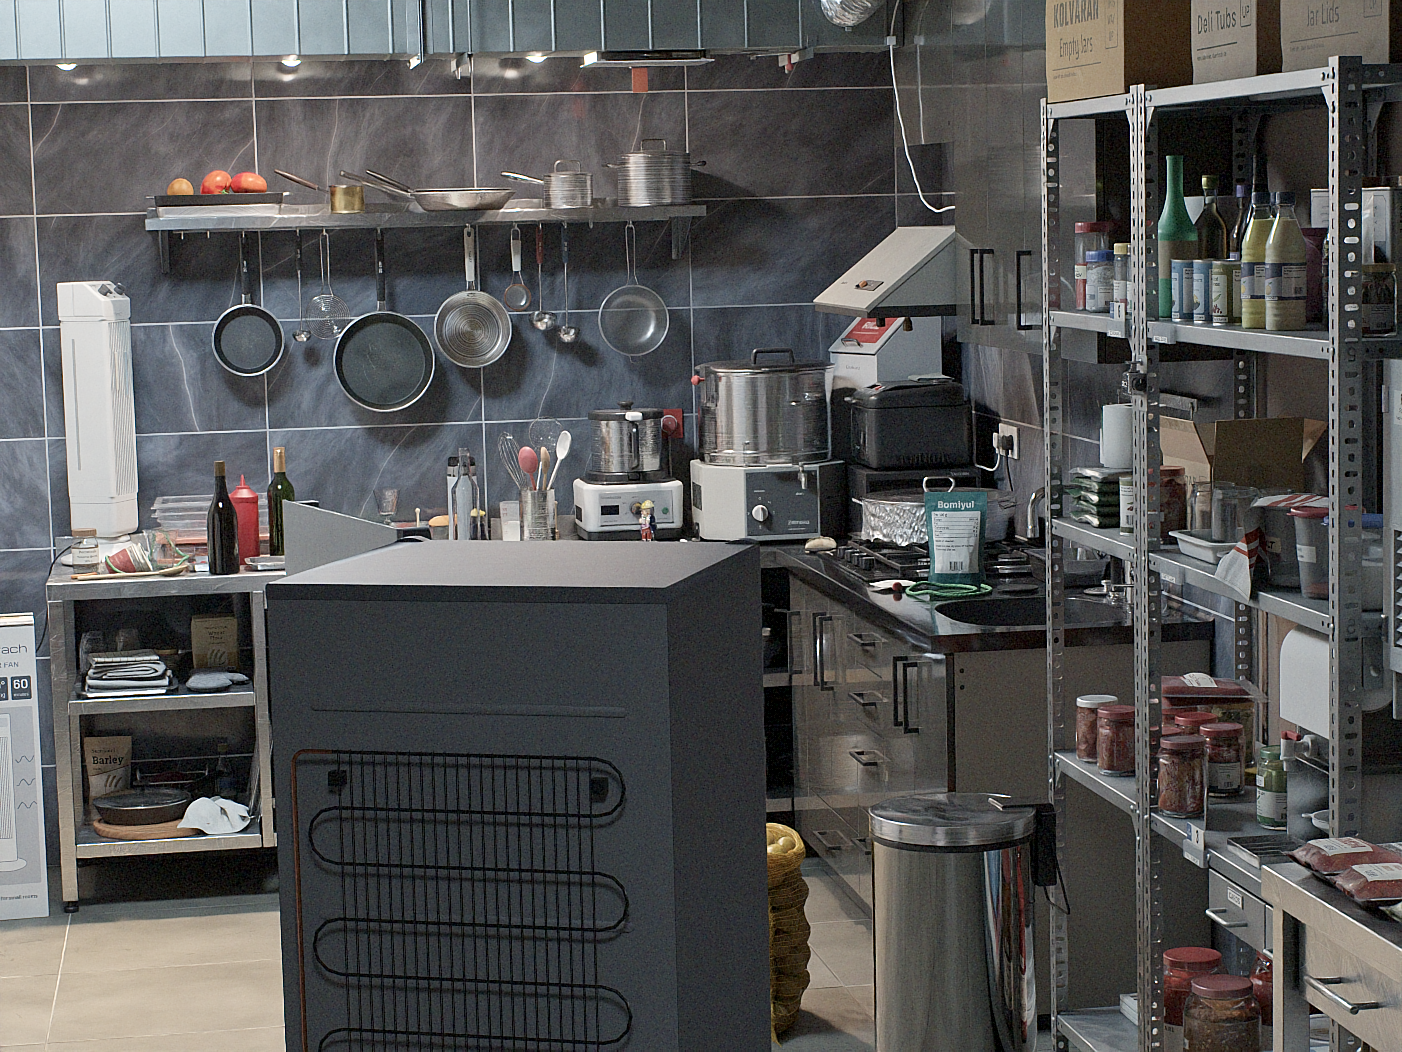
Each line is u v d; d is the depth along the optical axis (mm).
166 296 8033
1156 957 5389
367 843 3688
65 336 7811
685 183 8036
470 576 3699
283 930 3733
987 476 8026
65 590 7491
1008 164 6484
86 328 7786
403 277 8138
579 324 8238
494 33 7207
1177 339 5056
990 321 6654
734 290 8303
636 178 7999
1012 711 6211
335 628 3665
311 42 7134
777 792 7972
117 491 7854
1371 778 4824
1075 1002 6307
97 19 7041
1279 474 5398
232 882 7893
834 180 8318
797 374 7898
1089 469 5740
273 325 8013
